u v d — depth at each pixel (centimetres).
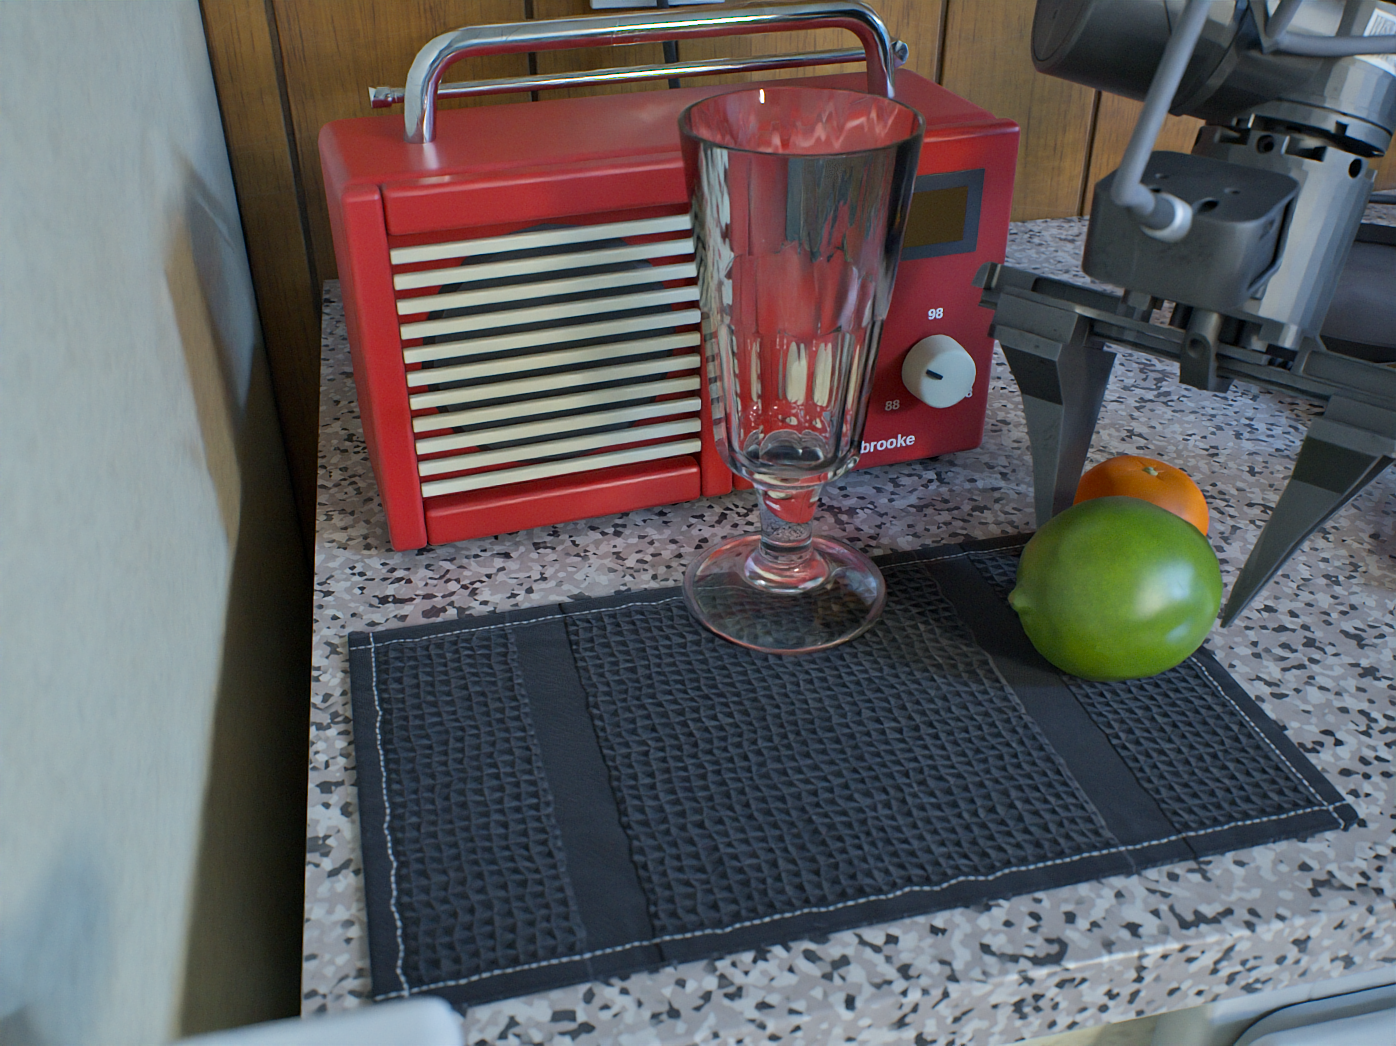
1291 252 41.9
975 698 46.1
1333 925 38.6
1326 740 44.6
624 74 55.2
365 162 48.4
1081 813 41.4
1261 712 45.4
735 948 37.1
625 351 51.9
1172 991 38.6
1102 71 41.4
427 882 39.2
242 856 52.5
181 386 51.9
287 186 75.4
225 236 69.3
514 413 51.8
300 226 76.8
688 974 36.7
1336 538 54.8
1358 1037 41.2
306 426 83.3
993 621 49.8
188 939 41.6
